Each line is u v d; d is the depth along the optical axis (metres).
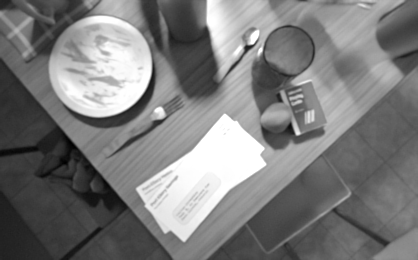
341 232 1.014
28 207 1.029
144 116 0.303
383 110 1.041
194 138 0.301
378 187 1.023
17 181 1.035
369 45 0.306
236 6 0.310
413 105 1.041
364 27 0.307
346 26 0.308
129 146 0.301
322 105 0.302
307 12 0.309
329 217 1.017
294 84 0.304
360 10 0.309
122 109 0.286
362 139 1.034
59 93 0.287
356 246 1.010
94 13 0.311
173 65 0.306
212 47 0.307
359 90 0.303
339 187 0.563
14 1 0.233
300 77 0.304
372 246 1.009
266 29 0.308
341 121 0.301
